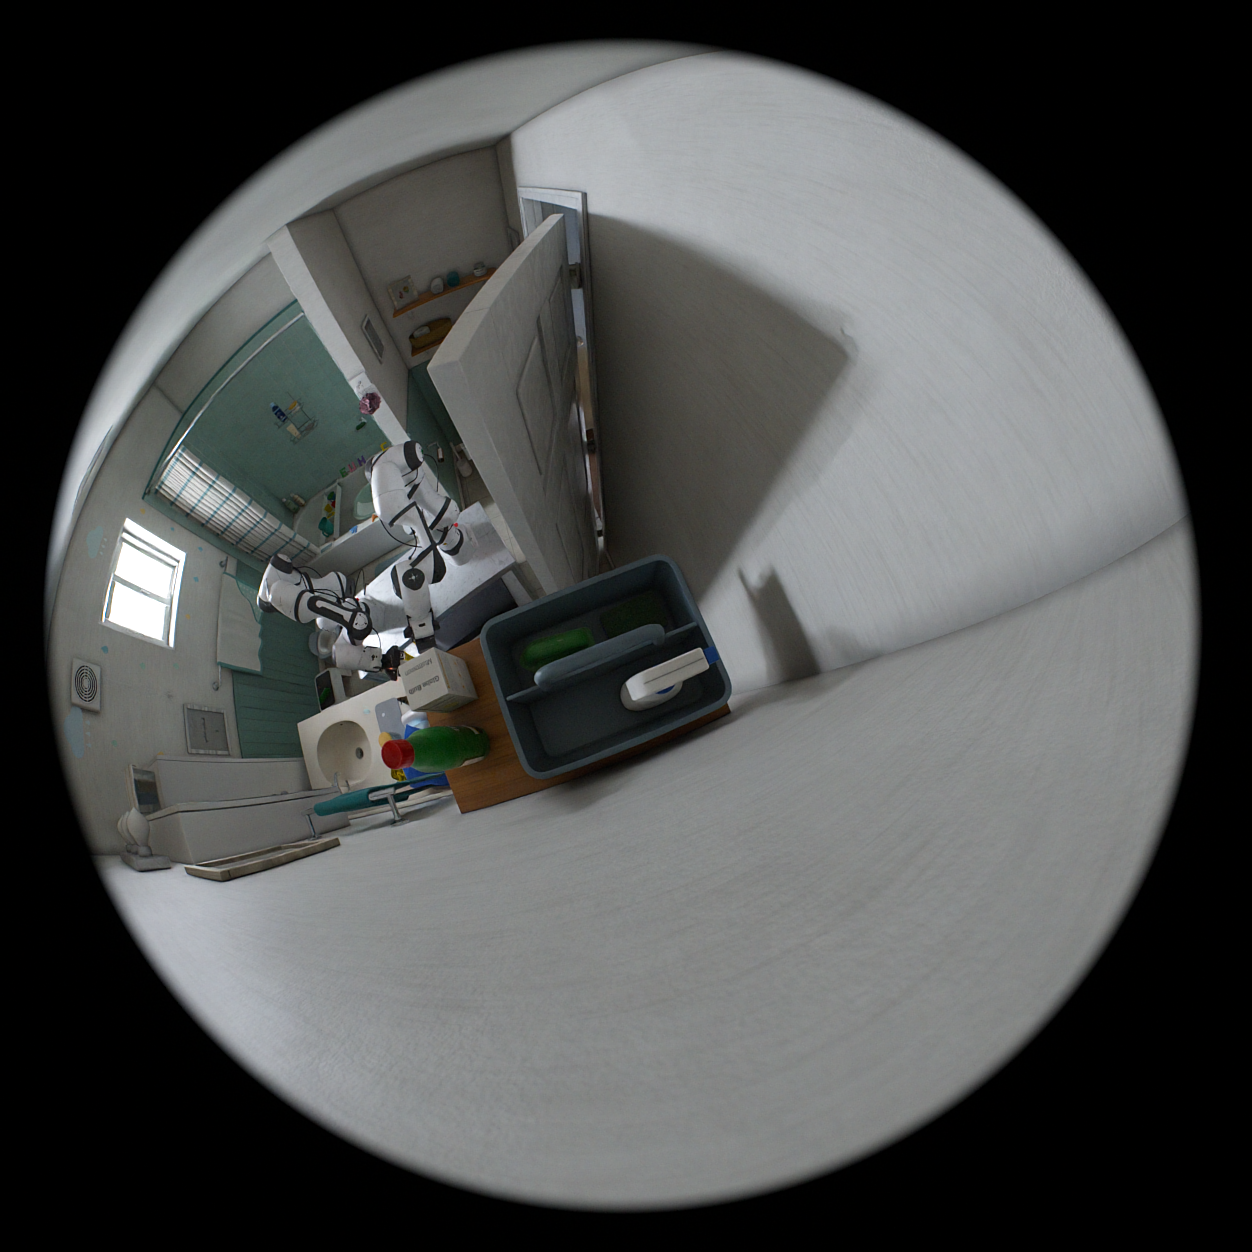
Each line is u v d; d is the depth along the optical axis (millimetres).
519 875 173
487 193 709
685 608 539
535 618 550
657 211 274
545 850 213
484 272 1181
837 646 440
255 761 893
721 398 461
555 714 573
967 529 184
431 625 958
